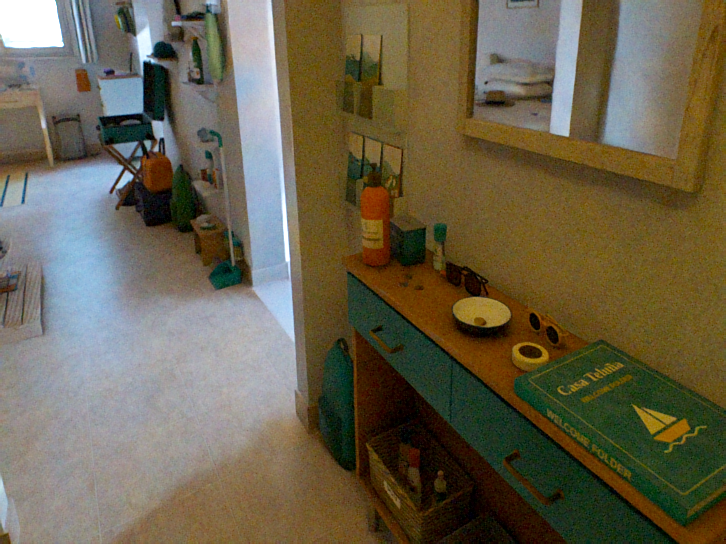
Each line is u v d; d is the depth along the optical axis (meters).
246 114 3.123
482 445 1.063
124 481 2.004
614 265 1.026
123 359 2.727
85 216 4.759
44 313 3.183
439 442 1.665
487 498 1.488
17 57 6.448
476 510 1.546
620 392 0.904
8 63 6.377
